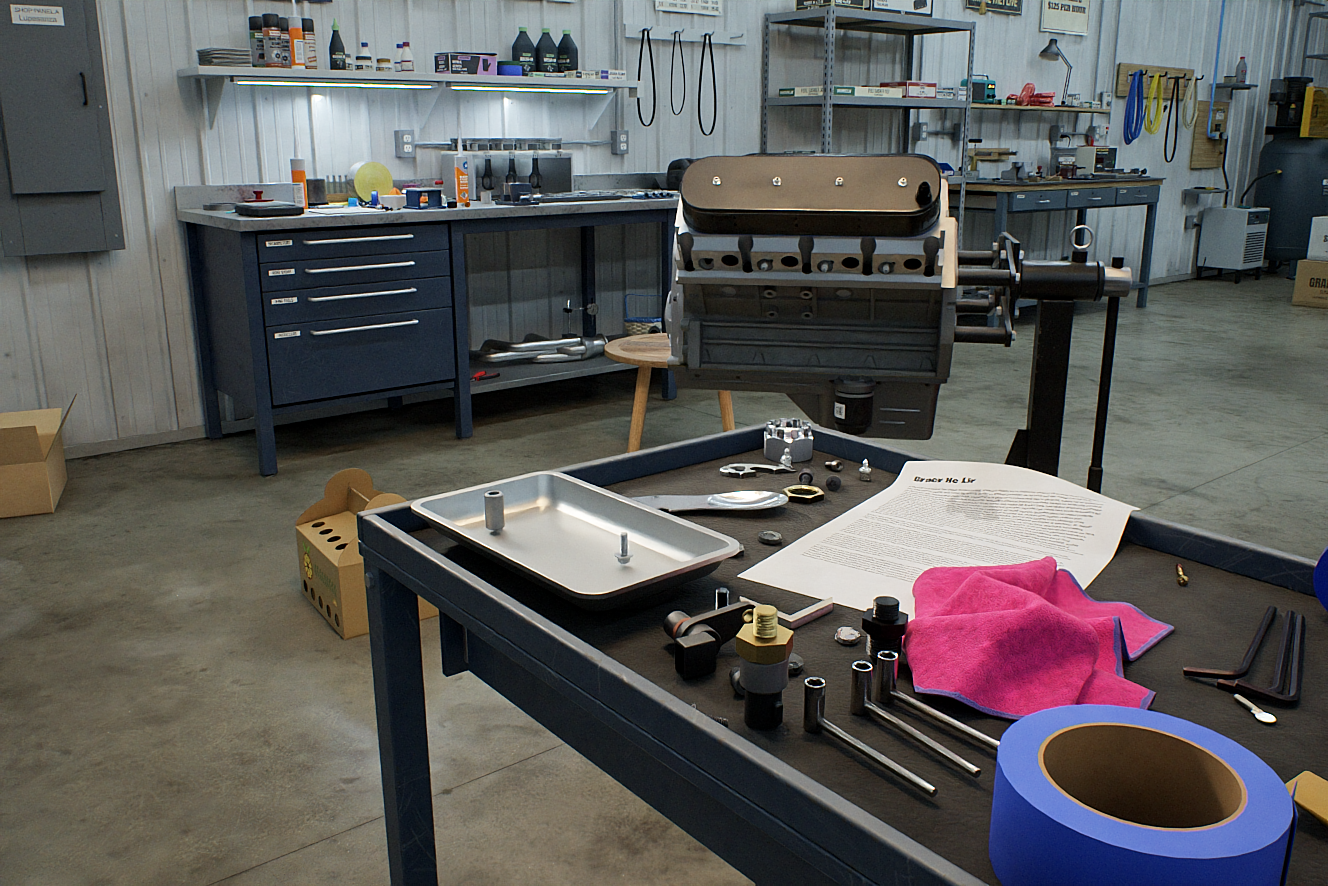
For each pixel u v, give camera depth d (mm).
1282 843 412
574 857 1829
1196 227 9337
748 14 5780
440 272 4156
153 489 3773
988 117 7243
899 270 1997
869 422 2152
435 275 4145
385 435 4461
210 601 2851
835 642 679
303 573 2859
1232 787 450
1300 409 4856
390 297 4049
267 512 3538
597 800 1989
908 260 2001
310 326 3879
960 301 2404
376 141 4653
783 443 1053
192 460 4117
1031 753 467
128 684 2412
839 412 2151
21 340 3962
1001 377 5520
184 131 4165
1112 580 772
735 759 521
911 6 5909
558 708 751
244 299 3739
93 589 2927
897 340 2161
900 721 569
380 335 4055
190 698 2352
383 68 4384
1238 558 781
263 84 4312
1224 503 3598
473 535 772
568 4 5095
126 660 2524
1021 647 601
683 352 2230
